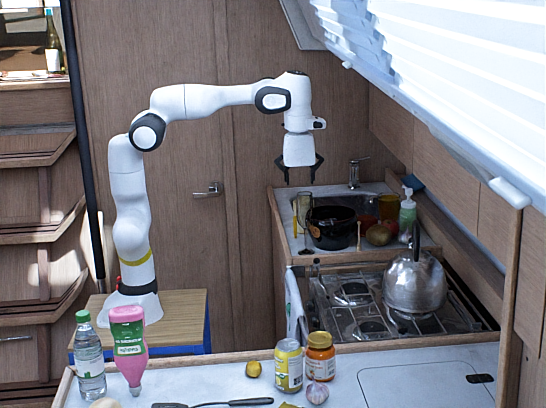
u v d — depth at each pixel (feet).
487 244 5.649
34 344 9.187
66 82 9.854
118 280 7.671
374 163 10.065
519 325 3.379
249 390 5.289
